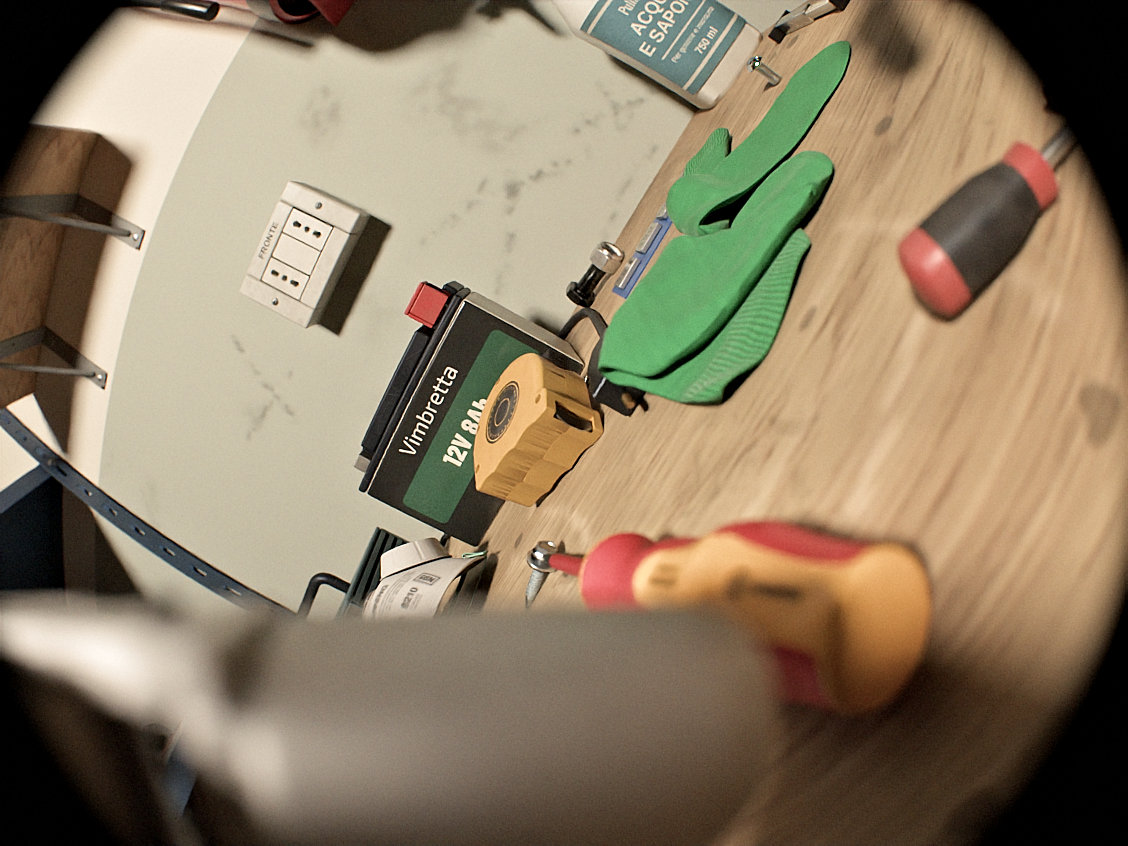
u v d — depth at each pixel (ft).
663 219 1.114
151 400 1.632
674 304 0.632
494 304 1.281
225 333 1.581
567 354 1.130
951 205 0.229
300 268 1.427
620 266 1.308
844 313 0.389
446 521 1.216
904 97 0.390
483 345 1.103
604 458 0.764
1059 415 0.170
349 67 1.325
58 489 1.684
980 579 0.185
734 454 0.460
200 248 1.475
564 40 1.344
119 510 1.720
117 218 1.381
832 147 0.514
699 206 0.750
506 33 1.326
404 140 1.428
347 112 1.379
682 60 1.107
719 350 0.561
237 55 1.252
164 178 1.370
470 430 1.156
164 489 1.753
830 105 0.557
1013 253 0.214
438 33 1.310
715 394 0.492
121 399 1.619
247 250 1.497
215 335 1.579
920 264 0.243
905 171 0.363
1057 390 0.175
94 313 1.496
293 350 1.620
